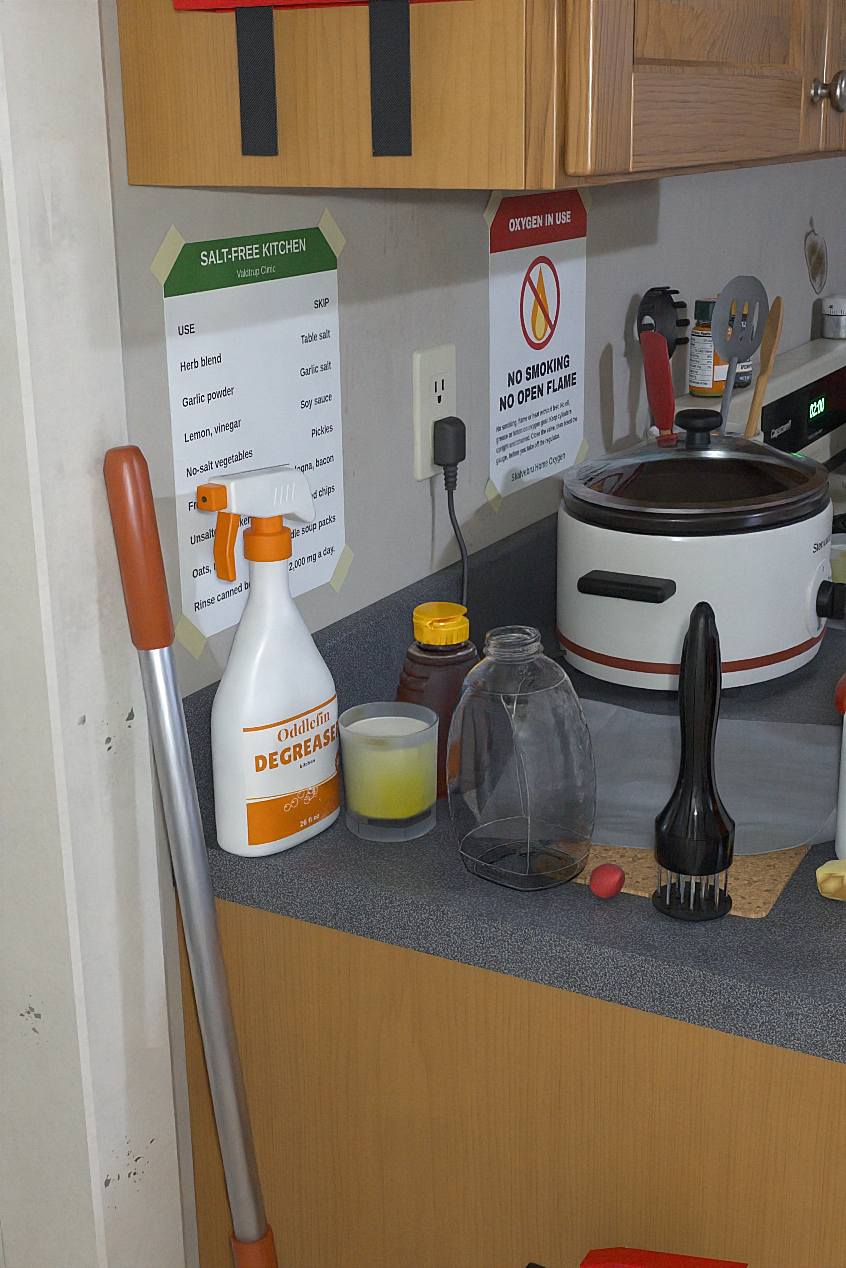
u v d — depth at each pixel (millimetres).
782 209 2211
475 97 914
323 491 1300
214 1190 1264
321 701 1160
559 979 1048
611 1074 1049
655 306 1770
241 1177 1145
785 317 2288
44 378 989
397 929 1103
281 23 961
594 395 1745
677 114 995
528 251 1559
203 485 1073
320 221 1244
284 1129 1209
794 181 2239
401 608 1397
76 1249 1172
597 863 1129
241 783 1129
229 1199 1159
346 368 1307
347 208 1276
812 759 1307
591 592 1396
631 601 1412
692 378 1926
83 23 966
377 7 903
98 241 1004
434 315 1420
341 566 1339
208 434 1158
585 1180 1083
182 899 1098
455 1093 1118
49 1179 1165
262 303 1193
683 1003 1007
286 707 1131
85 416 1018
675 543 1386
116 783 1095
